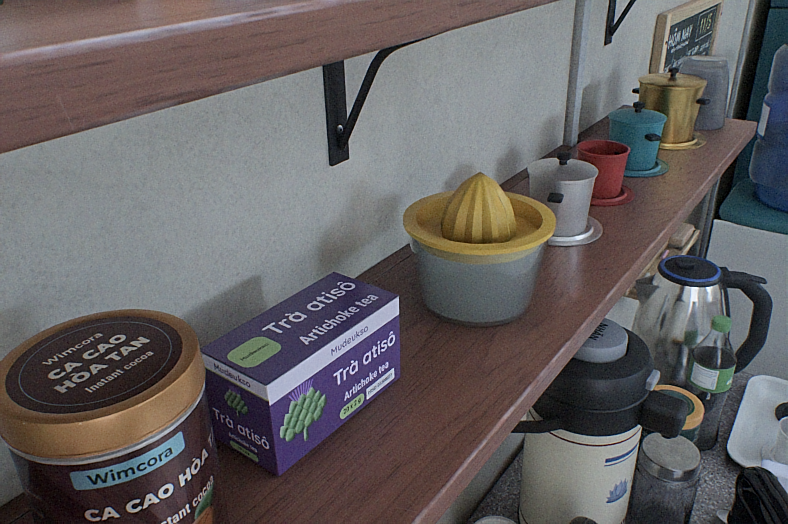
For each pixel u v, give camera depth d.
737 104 2.127
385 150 0.656
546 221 0.580
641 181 0.875
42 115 0.163
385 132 0.649
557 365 0.547
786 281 1.734
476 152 0.808
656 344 1.226
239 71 0.208
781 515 0.842
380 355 0.491
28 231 0.391
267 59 0.216
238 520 0.404
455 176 0.781
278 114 0.528
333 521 0.401
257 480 0.432
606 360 0.846
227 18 0.201
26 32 0.179
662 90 0.966
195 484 0.328
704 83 0.970
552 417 0.866
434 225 0.614
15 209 0.381
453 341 0.564
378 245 0.687
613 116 0.895
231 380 0.423
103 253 0.434
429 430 0.469
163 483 0.311
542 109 0.932
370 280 0.660
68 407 0.287
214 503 0.349
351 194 0.629
